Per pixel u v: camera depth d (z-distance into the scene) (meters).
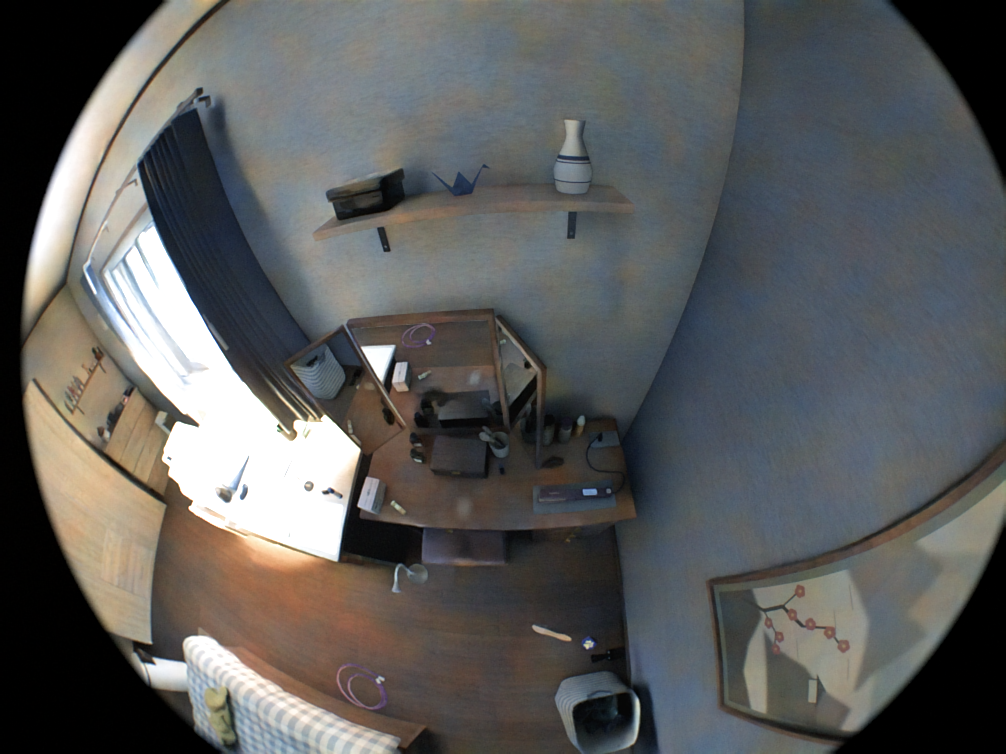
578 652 0.939
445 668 0.852
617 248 0.636
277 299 0.588
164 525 0.856
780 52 0.171
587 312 0.777
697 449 0.699
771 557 0.339
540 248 0.635
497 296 0.729
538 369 0.579
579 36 0.296
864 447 0.202
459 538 1.084
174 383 0.907
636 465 1.168
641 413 1.133
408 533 1.430
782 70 0.195
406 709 0.599
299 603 0.957
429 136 0.435
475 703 0.696
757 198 0.403
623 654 0.899
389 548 1.167
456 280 0.687
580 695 0.594
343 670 0.704
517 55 0.328
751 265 0.467
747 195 0.430
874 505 0.155
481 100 0.393
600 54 0.322
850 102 0.110
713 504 0.586
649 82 0.355
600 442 1.094
